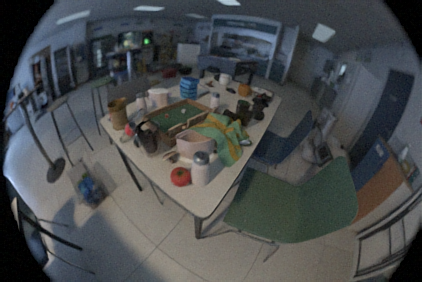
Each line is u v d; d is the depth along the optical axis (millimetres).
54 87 2097
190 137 447
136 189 1037
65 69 2127
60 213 527
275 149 1036
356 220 769
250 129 650
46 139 1031
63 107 1863
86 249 459
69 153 1061
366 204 735
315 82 5323
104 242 590
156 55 6095
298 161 1630
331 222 360
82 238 509
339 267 532
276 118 2463
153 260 633
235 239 865
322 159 1171
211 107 687
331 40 2782
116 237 667
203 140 465
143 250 669
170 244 761
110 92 701
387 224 373
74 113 1728
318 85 4533
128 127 407
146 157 429
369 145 1323
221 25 4744
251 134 619
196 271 638
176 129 481
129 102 872
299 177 1419
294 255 745
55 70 1604
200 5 3189
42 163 729
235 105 832
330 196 458
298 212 611
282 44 4496
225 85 1121
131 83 828
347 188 375
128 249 633
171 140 465
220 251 781
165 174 395
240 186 745
